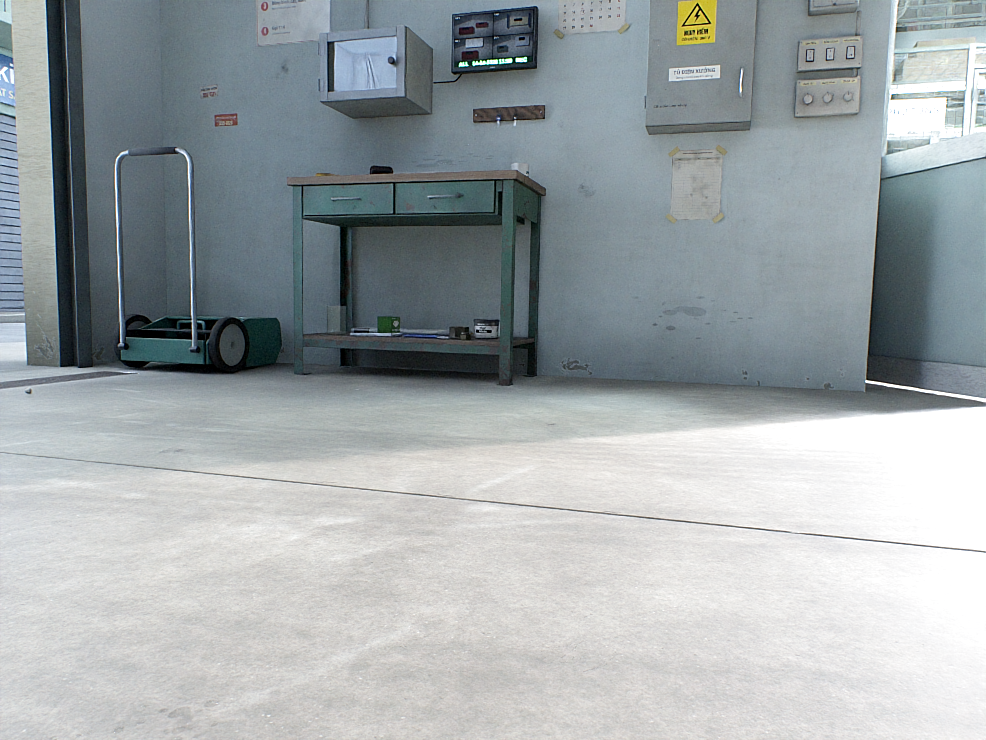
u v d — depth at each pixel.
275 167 3.820
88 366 3.469
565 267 3.431
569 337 3.456
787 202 3.133
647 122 3.108
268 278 3.892
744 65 2.980
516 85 3.421
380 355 3.745
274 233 3.857
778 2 3.073
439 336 3.233
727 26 2.985
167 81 3.961
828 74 3.044
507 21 3.330
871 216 3.046
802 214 3.120
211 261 3.984
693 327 3.290
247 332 3.430
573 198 3.392
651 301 3.333
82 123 3.372
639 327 3.359
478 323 3.230
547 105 3.388
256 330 3.562
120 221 3.267
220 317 3.543
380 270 3.702
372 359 3.760
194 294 3.188
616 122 3.306
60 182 3.400
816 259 3.120
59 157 3.389
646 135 3.274
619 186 3.328
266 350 3.648
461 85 3.496
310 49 3.704
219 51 3.854
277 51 3.757
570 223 3.406
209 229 3.969
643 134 3.277
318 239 3.787
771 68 3.104
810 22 3.046
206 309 4.020
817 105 3.026
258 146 3.838
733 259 3.216
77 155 3.355
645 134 3.275
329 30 3.662
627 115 3.290
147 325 3.504
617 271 3.364
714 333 3.267
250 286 3.928
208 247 3.981
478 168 3.509
